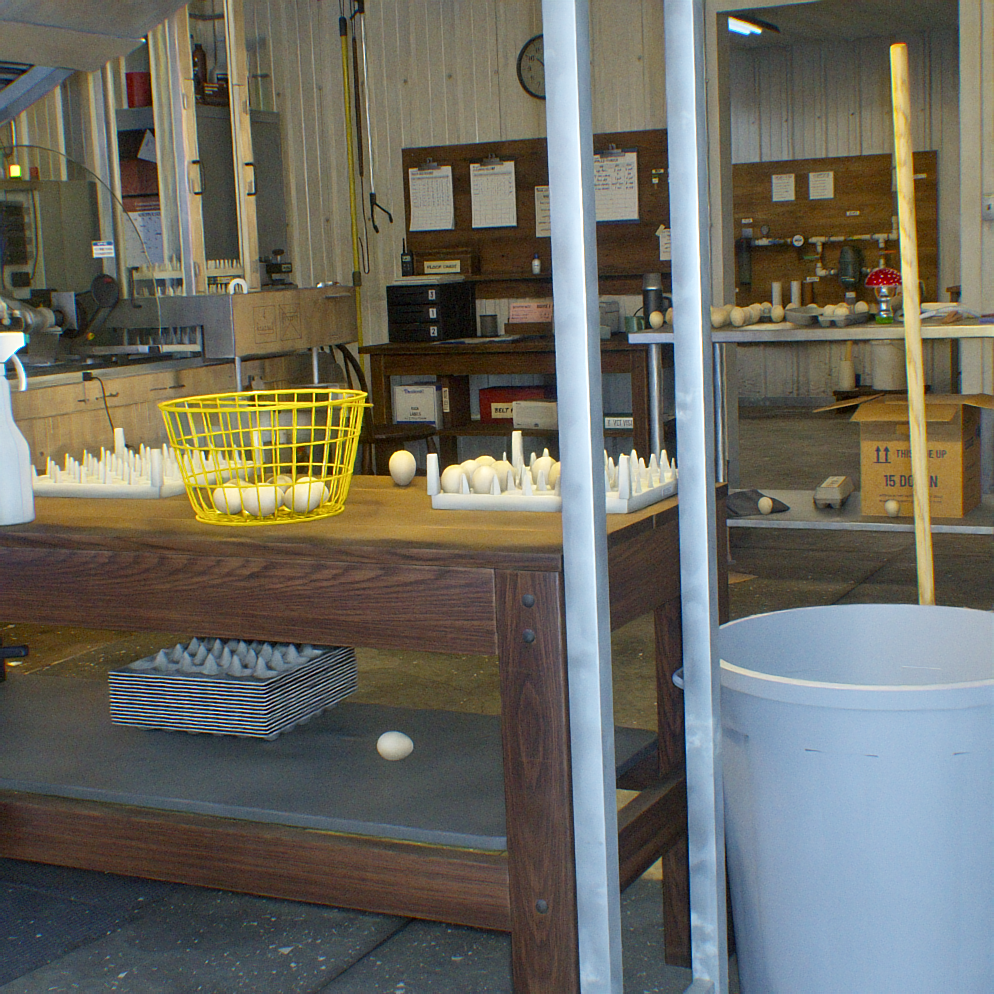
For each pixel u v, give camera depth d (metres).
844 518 5.348
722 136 7.280
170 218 6.015
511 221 7.687
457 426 7.340
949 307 5.243
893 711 2.119
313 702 2.845
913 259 2.419
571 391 1.682
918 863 2.158
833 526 5.291
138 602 2.402
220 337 5.448
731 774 2.317
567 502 1.701
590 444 1.682
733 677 2.235
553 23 1.634
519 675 2.151
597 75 7.448
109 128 5.658
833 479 5.732
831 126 11.484
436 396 7.279
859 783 2.155
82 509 2.689
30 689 3.177
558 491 2.435
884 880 2.170
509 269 7.748
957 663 2.537
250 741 2.764
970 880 2.176
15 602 2.502
